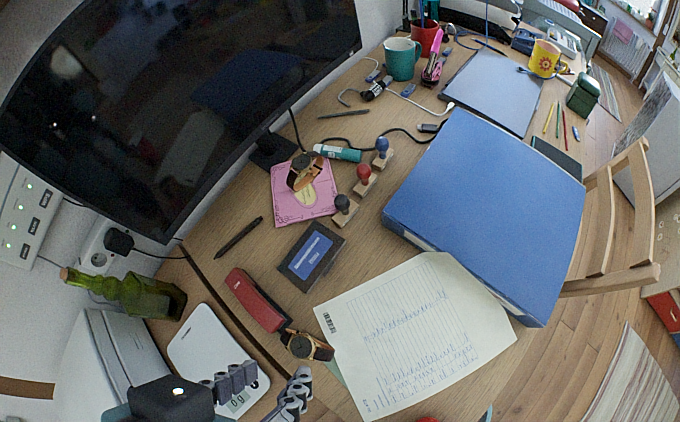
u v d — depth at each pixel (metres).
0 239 0.137
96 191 0.206
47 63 0.088
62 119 0.133
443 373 0.290
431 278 0.355
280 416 0.125
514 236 0.294
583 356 0.607
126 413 0.068
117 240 0.341
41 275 0.251
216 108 0.289
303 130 0.543
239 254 0.453
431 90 0.512
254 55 0.281
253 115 0.345
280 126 0.623
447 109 0.466
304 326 0.372
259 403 0.346
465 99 0.452
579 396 0.516
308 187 0.471
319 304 0.382
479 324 0.306
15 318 0.186
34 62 0.074
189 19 0.185
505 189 0.324
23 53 0.088
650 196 0.151
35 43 0.099
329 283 0.392
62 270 0.215
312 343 0.303
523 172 0.325
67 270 0.225
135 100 0.196
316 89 0.640
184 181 0.312
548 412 0.562
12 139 0.087
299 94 0.390
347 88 0.553
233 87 0.290
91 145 0.177
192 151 0.297
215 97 0.278
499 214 0.313
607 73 1.143
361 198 0.440
